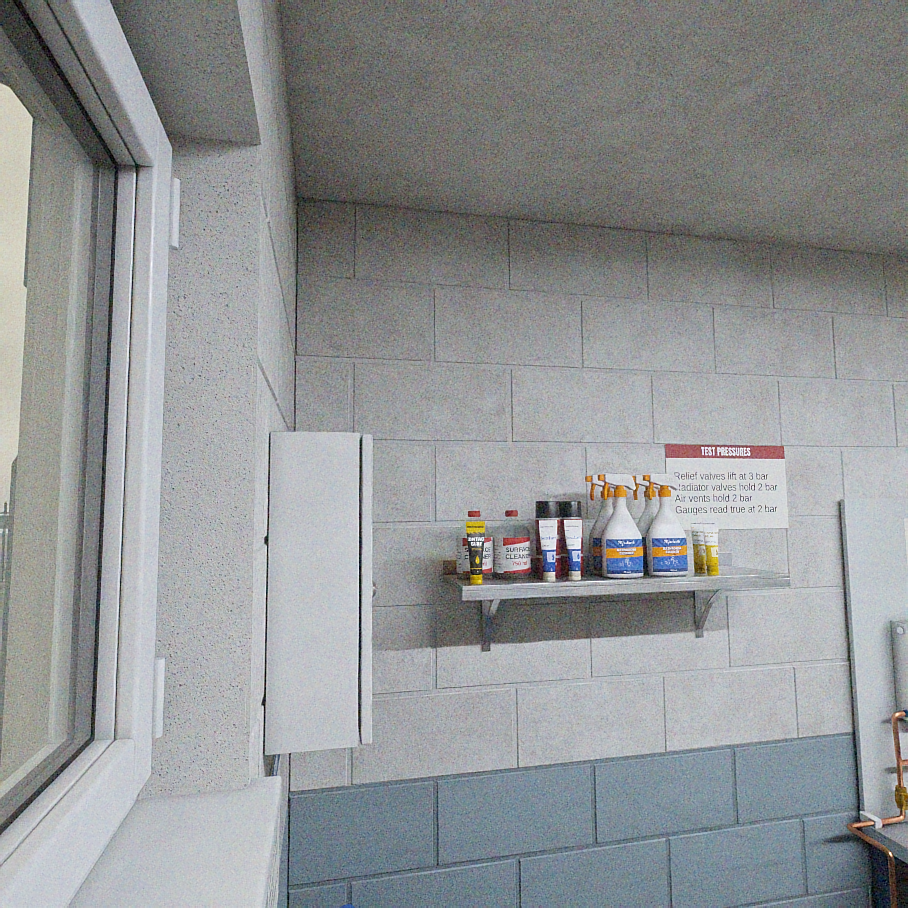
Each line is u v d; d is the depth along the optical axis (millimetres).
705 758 1780
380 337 1682
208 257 730
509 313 1772
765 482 1902
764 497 1896
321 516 897
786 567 1901
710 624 1822
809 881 1818
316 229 1671
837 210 1771
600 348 1825
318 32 1090
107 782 503
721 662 1819
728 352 1920
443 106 1294
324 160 1491
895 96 1276
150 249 622
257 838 583
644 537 1650
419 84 1226
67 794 463
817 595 1911
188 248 726
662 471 1833
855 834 1744
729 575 1588
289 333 1372
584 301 1827
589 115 1329
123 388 604
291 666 869
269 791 679
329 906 1525
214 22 565
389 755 1589
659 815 1734
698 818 1759
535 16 1059
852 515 1930
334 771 1556
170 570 690
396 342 1691
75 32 449
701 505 1846
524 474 1738
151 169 629
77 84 504
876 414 2022
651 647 1775
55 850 406
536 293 1800
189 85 649
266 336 843
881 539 1946
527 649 1694
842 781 1872
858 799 1878
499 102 1283
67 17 436
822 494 1949
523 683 1687
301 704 868
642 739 1744
